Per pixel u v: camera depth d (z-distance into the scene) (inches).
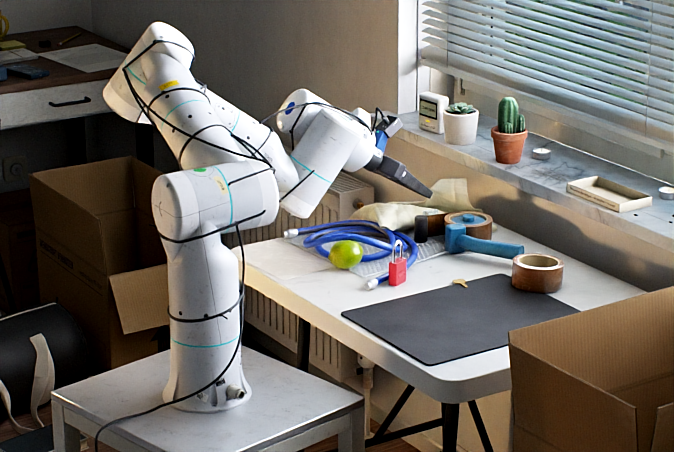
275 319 178.42
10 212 201.32
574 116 143.12
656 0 137.52
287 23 176.20
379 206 143.04
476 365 118.19
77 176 194.06
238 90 187.88
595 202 136.26
